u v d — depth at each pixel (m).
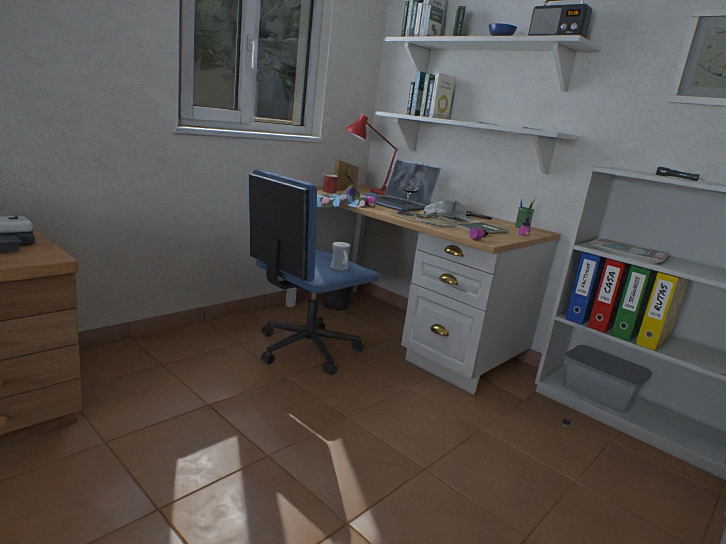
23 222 1.664
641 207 2.278
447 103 2.835
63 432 1.775
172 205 2.465
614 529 1.653
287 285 2.338
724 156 2.062
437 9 2.726
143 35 2.147
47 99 1.964
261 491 1.621
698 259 2.156
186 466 1.688
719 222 2.087
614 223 2.365
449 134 2.927
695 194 2.131
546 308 2.671
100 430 1.809
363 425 2.035
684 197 2.159
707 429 2.183
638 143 2.268
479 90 2.761
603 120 2.354
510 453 1.977
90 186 2.169
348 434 1.966
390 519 1.575
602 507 1.746
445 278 2.294
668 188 2.195
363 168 3.368
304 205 2.053
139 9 2.107
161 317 2.589
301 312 3.079
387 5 3.100
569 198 2.510
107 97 2.116
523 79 2.586
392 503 1.642
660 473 1.972
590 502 1.763
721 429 2.184
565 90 2.428
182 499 1.549
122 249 2.350
